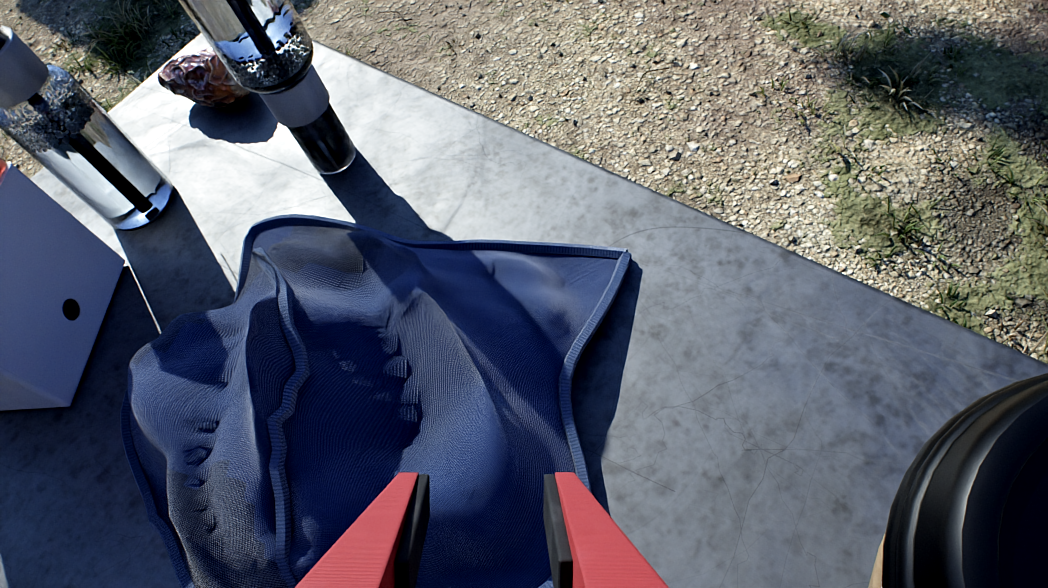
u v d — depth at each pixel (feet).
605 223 0.824
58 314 0.840
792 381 0.685
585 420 0.709
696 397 0.697
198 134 1.057
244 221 0.947
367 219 0.903
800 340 0.704
